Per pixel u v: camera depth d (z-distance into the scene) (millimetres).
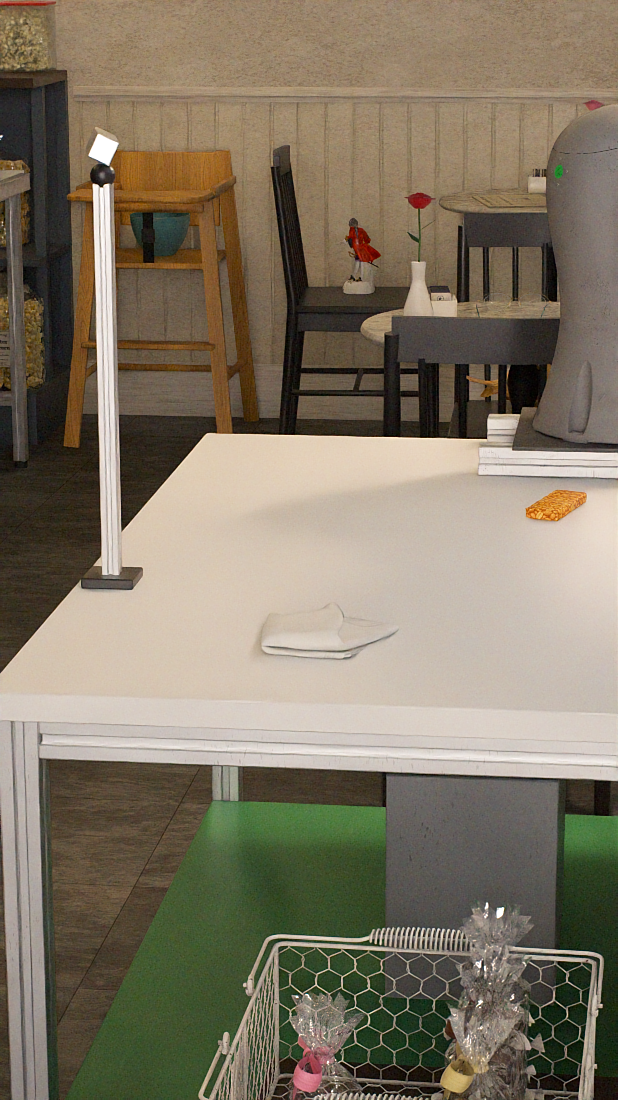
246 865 3531
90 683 2489
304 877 3486
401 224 7767
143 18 7723
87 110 7815
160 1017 3041
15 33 7612
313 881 3471
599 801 4382
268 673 2520
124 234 7894
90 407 8031
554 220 3384
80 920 3945
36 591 5896
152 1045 2965
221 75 7732
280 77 7709
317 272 7839
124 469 7213
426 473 3434
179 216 7626
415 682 2488
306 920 3335
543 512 3157
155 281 7917
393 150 7715
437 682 2488
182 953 3230
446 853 3039
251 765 2456
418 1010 3058
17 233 7068
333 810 3749
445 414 7878
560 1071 2894
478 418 5550
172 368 7865
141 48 7746
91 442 7592
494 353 4182
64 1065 3444
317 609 2755
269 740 2448
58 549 6292
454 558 2974
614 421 3383
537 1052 2943
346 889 3442
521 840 3022
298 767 2450
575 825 3682
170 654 2587
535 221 5694
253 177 7795
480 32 7593
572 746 2409
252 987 2232
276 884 3461
